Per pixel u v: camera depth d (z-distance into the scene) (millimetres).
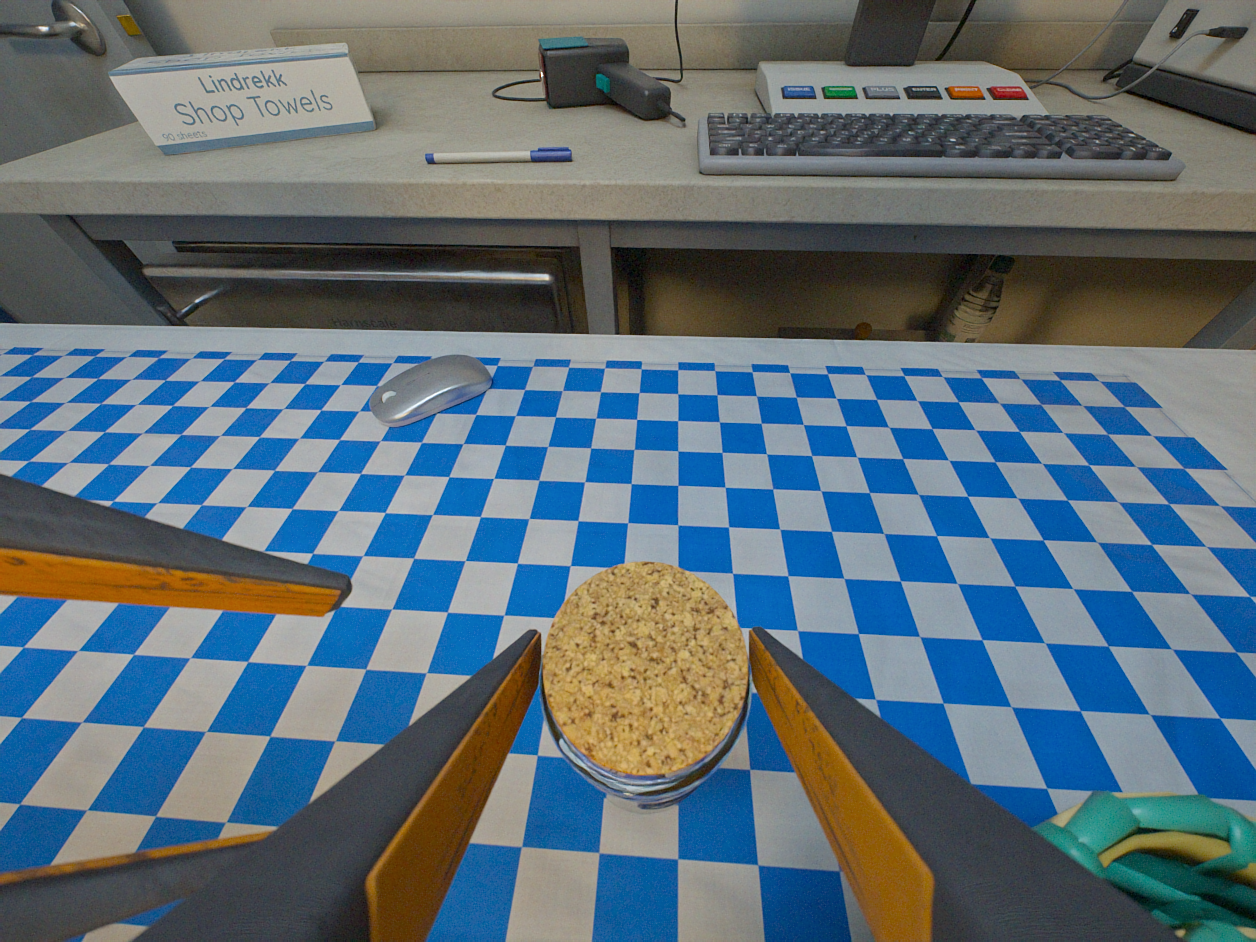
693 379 438
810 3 736
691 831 214
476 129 546
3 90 767
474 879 204
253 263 547
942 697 250
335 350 480
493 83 741
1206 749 232
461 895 200
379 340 492
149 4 791
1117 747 233
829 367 448
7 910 54
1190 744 234
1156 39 596
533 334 495
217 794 225
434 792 70
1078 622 277
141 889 61
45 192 459
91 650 273
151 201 459
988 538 317
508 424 400
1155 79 595
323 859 56
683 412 407
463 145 501
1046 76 727
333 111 523
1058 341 1171
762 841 211
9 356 481
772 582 297
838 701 94
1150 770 227
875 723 85
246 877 53
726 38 763
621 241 491
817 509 335
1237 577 295
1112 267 1020
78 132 805
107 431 401
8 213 480
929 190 404
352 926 52
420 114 603
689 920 194
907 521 327
